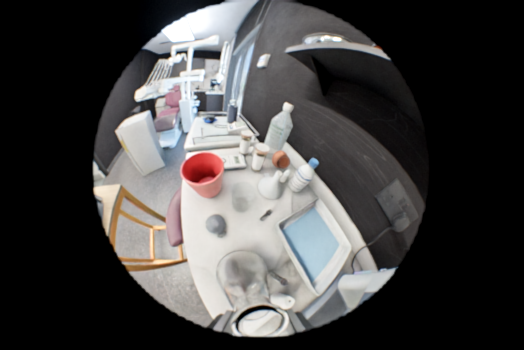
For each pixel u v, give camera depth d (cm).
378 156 14.1
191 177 21.0
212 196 23.0
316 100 27.5
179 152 141.3
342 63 9.3
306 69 25.4
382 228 11.2
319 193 32.8
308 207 28.8
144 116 56.6
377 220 13.4
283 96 41.7
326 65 13.8
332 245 19.4
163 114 121.3
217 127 57.4
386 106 8.6
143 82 84.8
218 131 54.3
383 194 12.6
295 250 18.0
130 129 43.0
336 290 7.7
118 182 49.9
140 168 75.0
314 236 21.4
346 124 20.9
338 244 19.6
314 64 14.5
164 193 85.6
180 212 24.2
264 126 63.3
